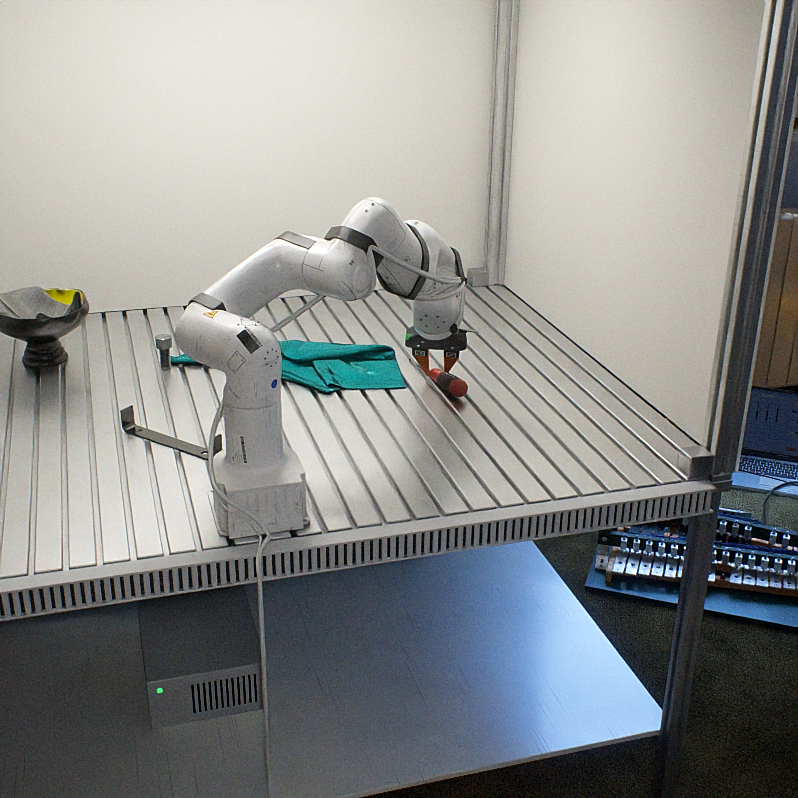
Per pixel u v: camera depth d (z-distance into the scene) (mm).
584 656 2079
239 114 2210
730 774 2092
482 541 1528
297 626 2157
